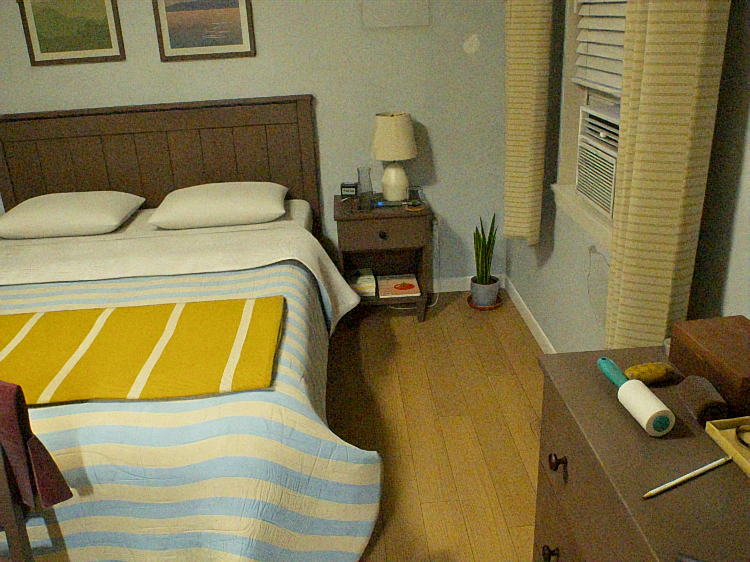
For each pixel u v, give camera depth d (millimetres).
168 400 1626
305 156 3382
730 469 1009
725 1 1305
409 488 2241
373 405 2725
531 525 2051
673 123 1436
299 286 2314
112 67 3229
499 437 2481
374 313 3549
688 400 1129
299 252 2491
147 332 1952
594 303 2392
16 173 3341
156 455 1508
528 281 3280
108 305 2209
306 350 1956
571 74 2538
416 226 3194
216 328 1955
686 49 1376
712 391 1118
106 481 1513
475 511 2122
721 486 975
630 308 1622
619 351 1371
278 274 2355
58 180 3368
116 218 2978
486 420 2587
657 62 1402
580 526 1197
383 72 3313
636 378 1231
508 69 2567
